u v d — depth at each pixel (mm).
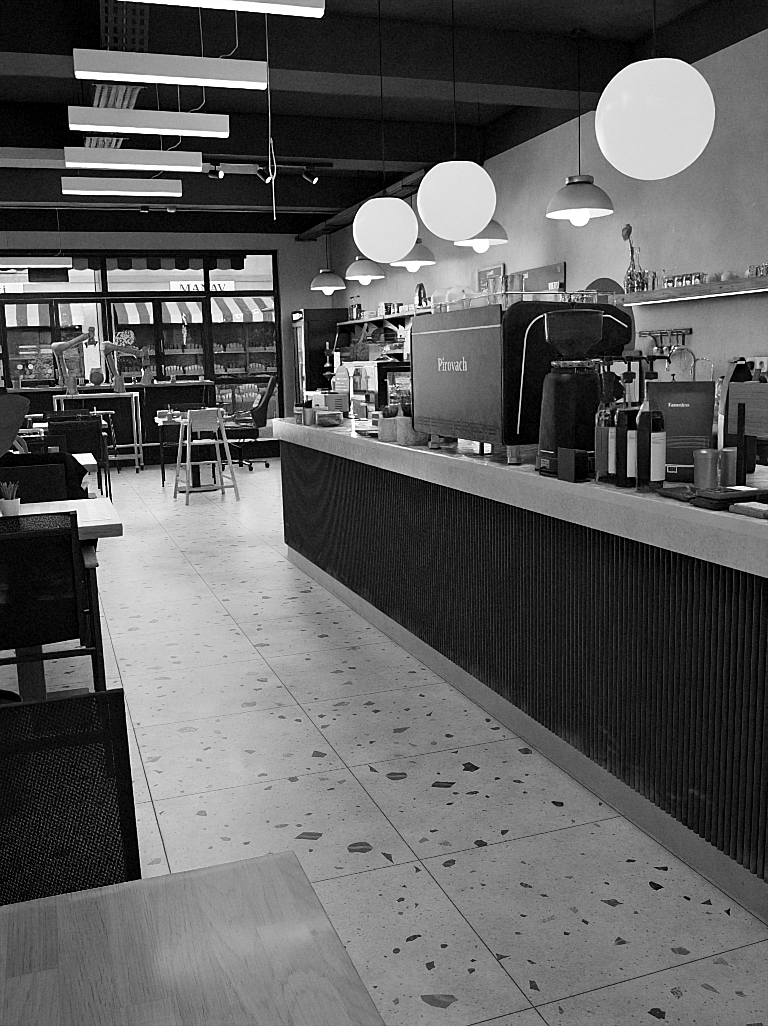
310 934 836
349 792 2765
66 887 1145
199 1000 751
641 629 2417
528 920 2102
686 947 1982
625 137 2581
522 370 2975
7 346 11568
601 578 2572
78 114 4608
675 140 2548
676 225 5810
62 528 2746
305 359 11919
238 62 3974
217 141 7444
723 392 2739
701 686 2201
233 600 5078
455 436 3364
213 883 924
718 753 2161
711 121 2584
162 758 3045
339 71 5458
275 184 10002
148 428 12254
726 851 2155
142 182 6424
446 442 3986
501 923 2094
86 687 3750
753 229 5185
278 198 10033
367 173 10091
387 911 2155
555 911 2132
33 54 4930
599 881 2249
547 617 2886
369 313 10922
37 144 7017
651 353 6102
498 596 3198
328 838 2499
